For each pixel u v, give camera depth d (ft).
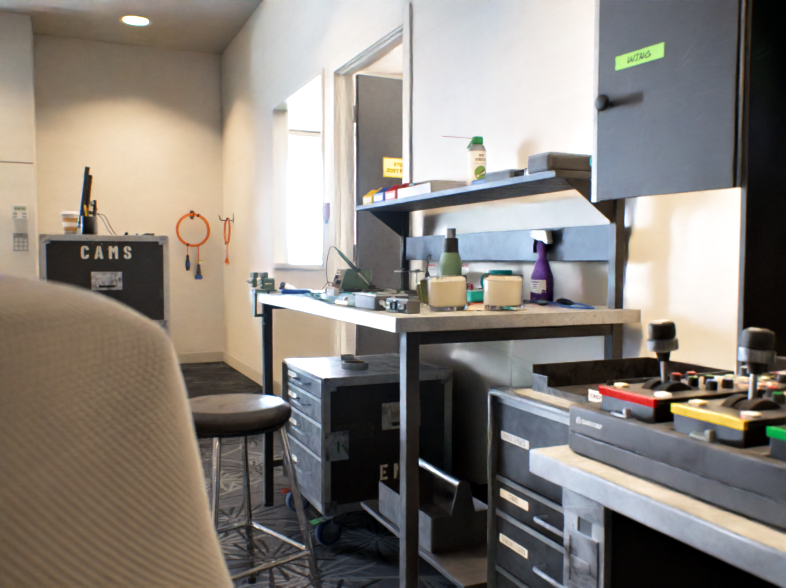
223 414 6.196
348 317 6.464
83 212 14.357
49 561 0.892
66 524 0.944
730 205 5.689
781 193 3.859
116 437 1.107
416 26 10.650
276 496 10.396
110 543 1.053
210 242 23.859
